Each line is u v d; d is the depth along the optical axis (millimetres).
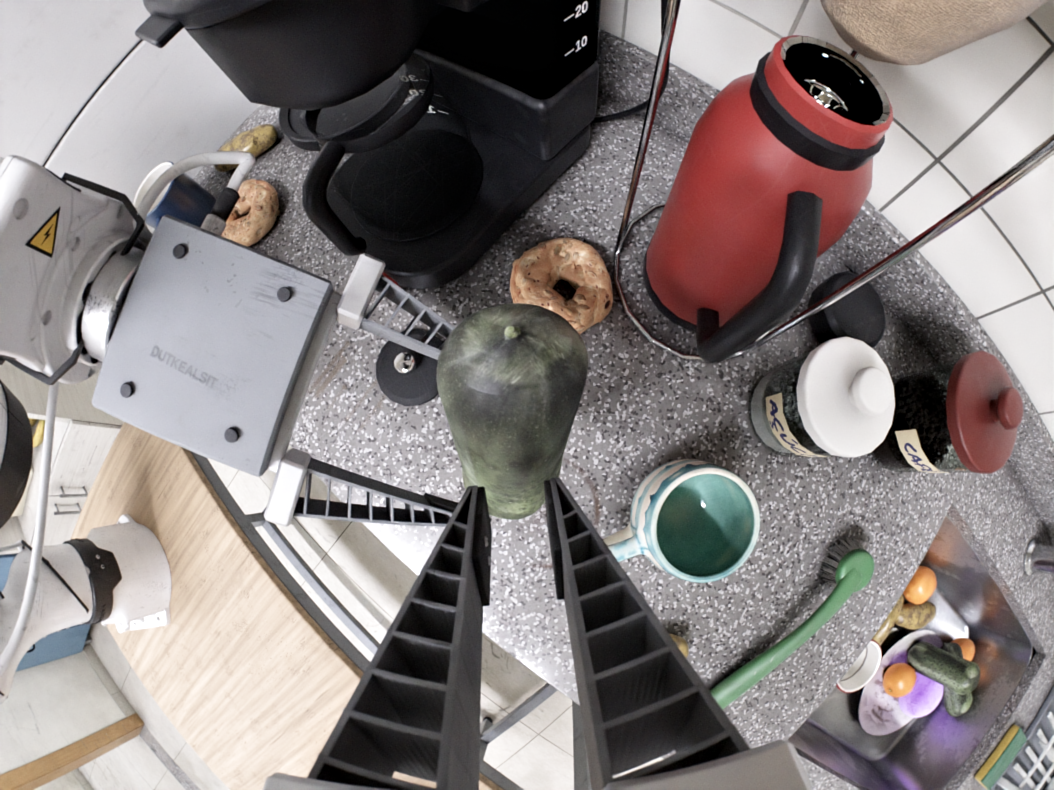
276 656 447
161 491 493
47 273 93
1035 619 269
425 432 382
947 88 151
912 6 61
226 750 430
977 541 311
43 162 266
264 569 466
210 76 403
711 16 252
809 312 242
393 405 388
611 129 409
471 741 66
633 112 377
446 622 83
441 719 68
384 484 203
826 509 339
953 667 348
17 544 269
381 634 1207
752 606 334
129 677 1255
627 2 290
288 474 162
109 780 1170
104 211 115
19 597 235
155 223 369
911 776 336
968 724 313
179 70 356
